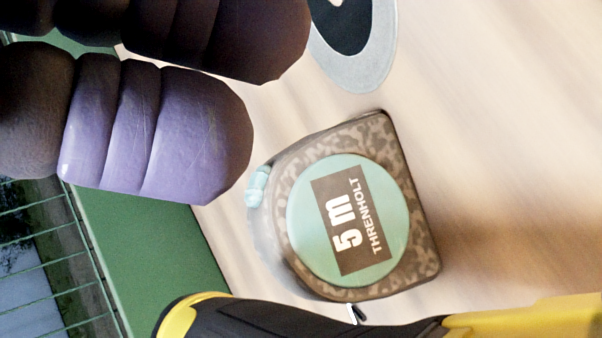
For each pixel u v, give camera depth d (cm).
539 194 31.3
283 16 11.0
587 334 19.4
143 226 71.0
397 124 39.1
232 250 65.2
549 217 31.1
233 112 10.2
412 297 41.7
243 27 10.9
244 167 10.4
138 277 68.2
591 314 20.1
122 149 9.8
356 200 37.7
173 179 10.0
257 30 10.9
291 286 38.4
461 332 21.3
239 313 28.6
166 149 9.9
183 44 11.1
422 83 36.4
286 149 40.0
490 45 31.8
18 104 9.7
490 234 34.6
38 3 10.9
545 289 32.3
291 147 39.6
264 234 37.9
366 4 38.9
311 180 37.4
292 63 11.4
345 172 37.8
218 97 10.2
